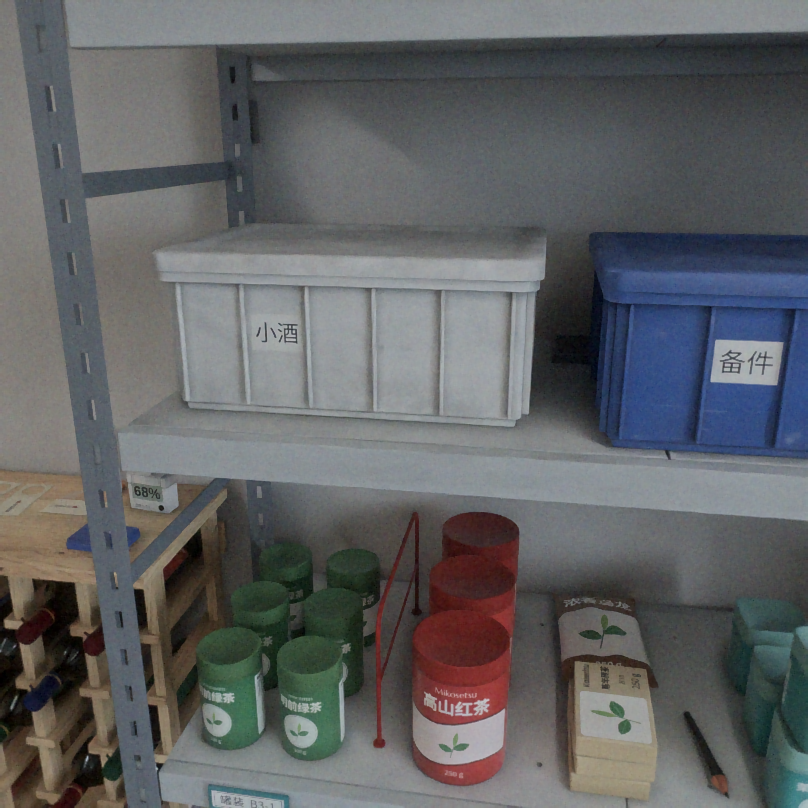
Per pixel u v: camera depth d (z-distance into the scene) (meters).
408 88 1.157
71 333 0.801
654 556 1.317
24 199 1.315
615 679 1.012
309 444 0.798
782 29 0.615
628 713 0.952
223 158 1.236
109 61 1.220
